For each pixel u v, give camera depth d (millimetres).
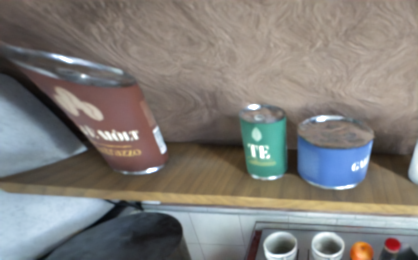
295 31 489
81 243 560
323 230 811
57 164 523
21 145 559
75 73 448
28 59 445
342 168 482
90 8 505
